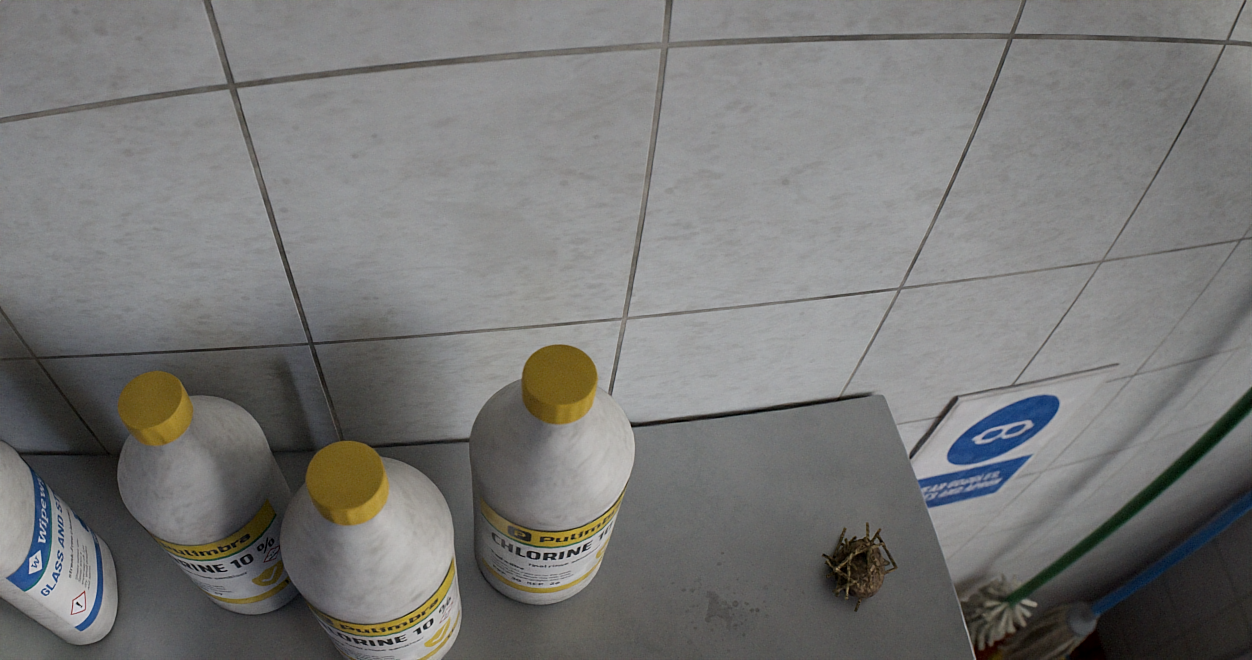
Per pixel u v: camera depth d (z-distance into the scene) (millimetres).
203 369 523
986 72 324
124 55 343
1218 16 272
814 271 438
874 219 404
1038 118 341
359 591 347
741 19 318
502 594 487
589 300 461
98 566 500
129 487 402
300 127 373
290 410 557
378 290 458
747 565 467
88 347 509
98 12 327
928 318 472
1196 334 496
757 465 517
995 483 684
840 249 423
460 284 453
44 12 326
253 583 457
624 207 405
